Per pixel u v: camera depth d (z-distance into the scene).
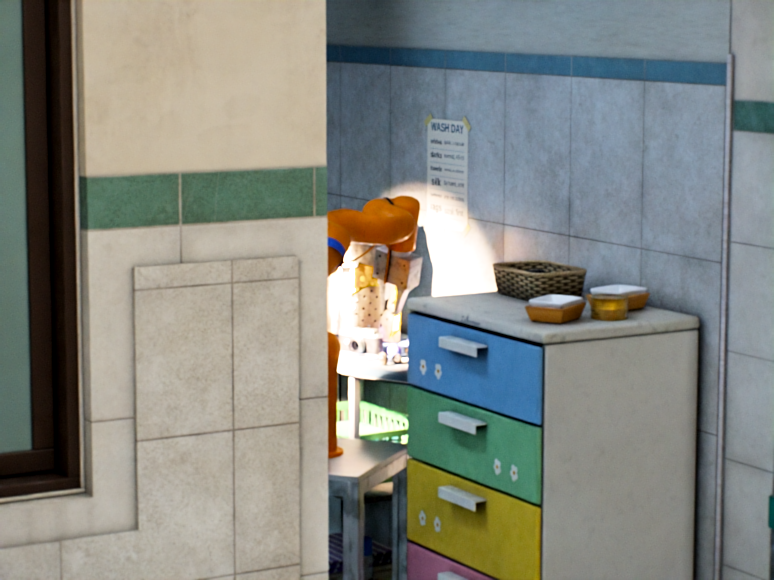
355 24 6.055
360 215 5.020
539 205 5.272
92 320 2.649
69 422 2.682
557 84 5.166
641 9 4.859
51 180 2.670
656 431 4.695
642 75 4.860
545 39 5.212
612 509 4.657
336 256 4.887
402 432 5.639
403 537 5.287
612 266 5.016
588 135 5.066
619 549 4.682
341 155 6.167
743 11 4.546
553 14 5.174
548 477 4.554
